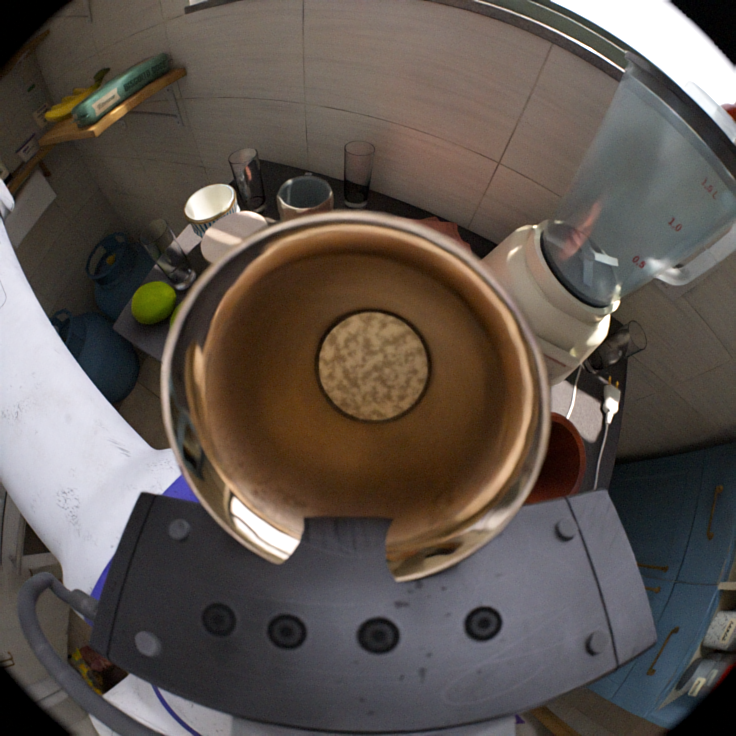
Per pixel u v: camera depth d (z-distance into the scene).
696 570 0.320
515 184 0.353
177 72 0.291
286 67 0.295
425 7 0.166
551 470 0.296
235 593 0.051
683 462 0.564
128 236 1.109
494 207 0.407
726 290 0.234
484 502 0.055
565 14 0.118
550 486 0.283
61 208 0.663
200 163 0.554
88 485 0.109
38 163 0.396
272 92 0.345
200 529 0.063
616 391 0.381
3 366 0.094
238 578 0.054
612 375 0.409
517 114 0.258
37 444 0.097
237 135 0.451
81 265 0.907
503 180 0.357
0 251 0.115
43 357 0.124
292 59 0.280
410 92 0.291
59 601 0.582
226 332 0.060
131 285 0.946
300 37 0.241
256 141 0.456
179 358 0.053
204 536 0.062
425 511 0.066
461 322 0.057
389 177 0.444
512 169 0.334
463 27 0.178
